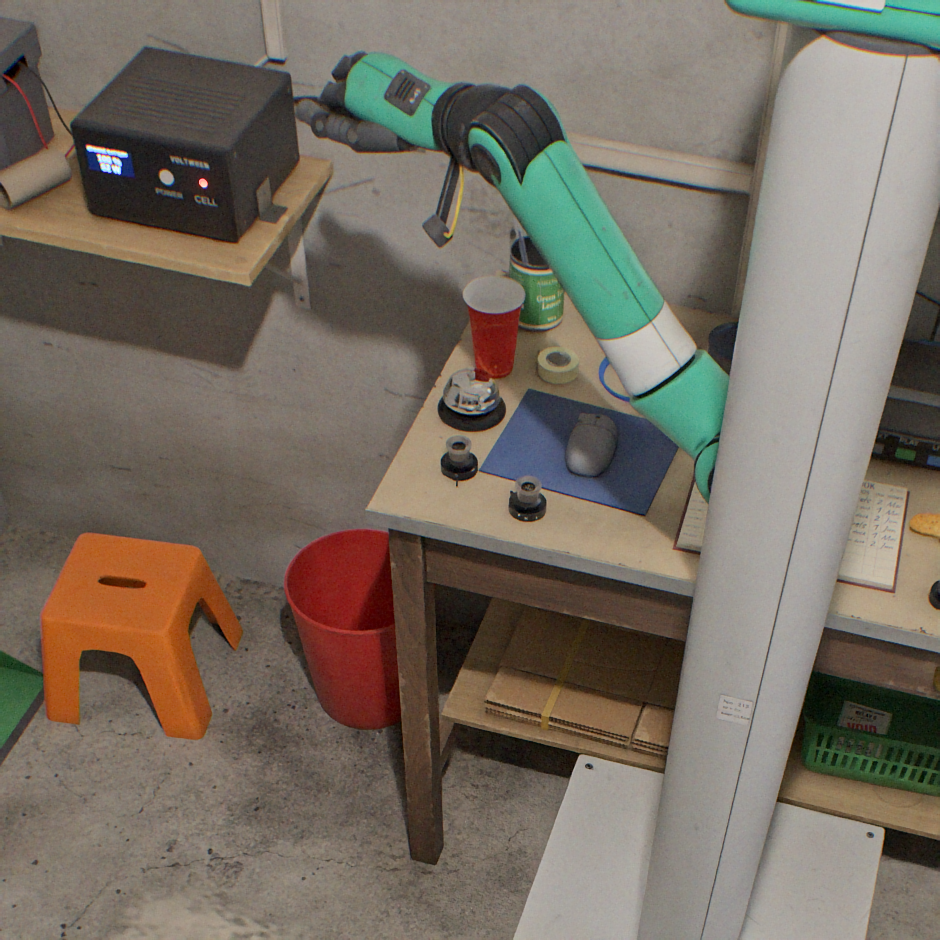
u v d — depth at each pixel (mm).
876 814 2163
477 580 1806
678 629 1777
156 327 2290
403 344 2184
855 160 878
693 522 1713
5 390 2491
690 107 1784
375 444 2357
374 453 2373
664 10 1702
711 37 1712
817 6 815
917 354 1872
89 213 1870
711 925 1584
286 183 1932
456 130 1293
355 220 2039
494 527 1708
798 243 935
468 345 1918
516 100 1258
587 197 1289
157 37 1904
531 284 1883
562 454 1788
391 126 1361
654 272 1974
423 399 2257
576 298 1336
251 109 1799
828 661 1739
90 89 1991
